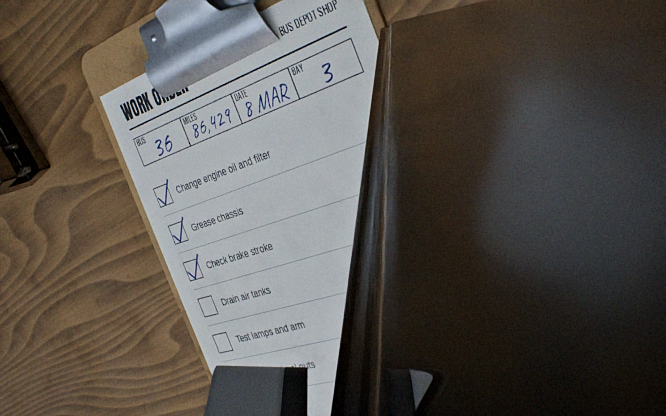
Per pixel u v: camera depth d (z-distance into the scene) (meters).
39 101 0.641
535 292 0.071
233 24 0.510
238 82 0.532
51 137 0.645
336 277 0.533
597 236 0.079
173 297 0.621
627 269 0.071
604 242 0.077
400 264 0.084
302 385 0.061
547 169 0.100
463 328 0.069
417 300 0.075
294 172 0.528
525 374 0.060
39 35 0.622
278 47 0.510
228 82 0.536
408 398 0.060
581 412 0.054
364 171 0.121
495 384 0.060
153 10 0.558
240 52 0.520
